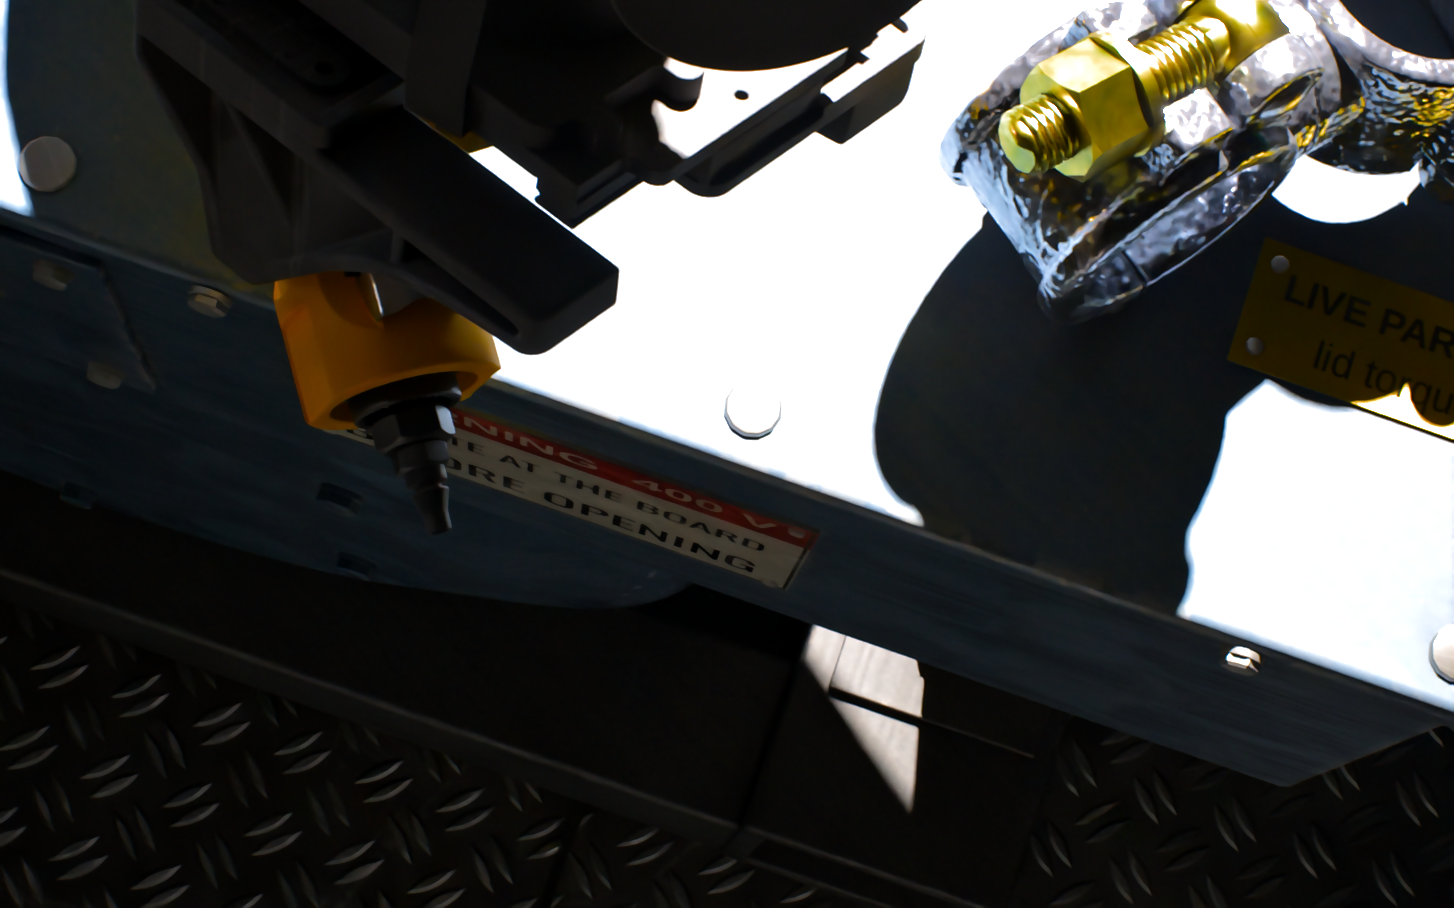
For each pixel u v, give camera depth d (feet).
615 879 5.054
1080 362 2.351
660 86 1.776
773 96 1.789
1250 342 2.357
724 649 4.708
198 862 5.012
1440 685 2.322
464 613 4.691
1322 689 2.437
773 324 2.340
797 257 2.351
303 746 5.060
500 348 2.322
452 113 1.749
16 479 4.682
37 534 4.668
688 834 4.933
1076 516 2.328
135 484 4.058
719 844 4.930
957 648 2.774
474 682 4.672
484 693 4.670
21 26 2.344
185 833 5.019
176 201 2.326
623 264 2.341
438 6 1.717
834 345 2.340
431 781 5.063
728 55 1.504
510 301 1.741
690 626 4.718
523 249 1.767
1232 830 5.141
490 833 5.054
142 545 4.676
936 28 2.395
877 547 2.480
